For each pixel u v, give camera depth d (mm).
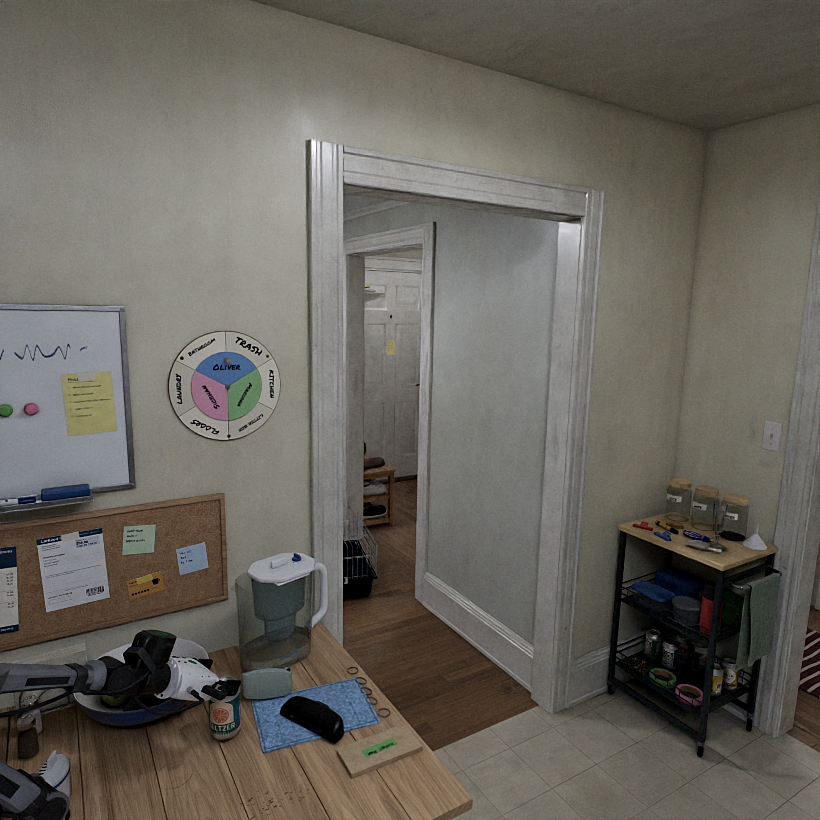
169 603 1618
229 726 1288
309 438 1770
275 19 1538
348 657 1617
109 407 1467
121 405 1481
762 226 2331
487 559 2917
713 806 2074
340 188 1681
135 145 1419
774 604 2245
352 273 4037
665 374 2597
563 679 2533
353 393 4183
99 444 1469
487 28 1621
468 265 2880
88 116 1361
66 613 1489
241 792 1162
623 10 1509
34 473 1407
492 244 2716
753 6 1476
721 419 2531
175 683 1156
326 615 1876
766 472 2385
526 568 2673
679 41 1674
